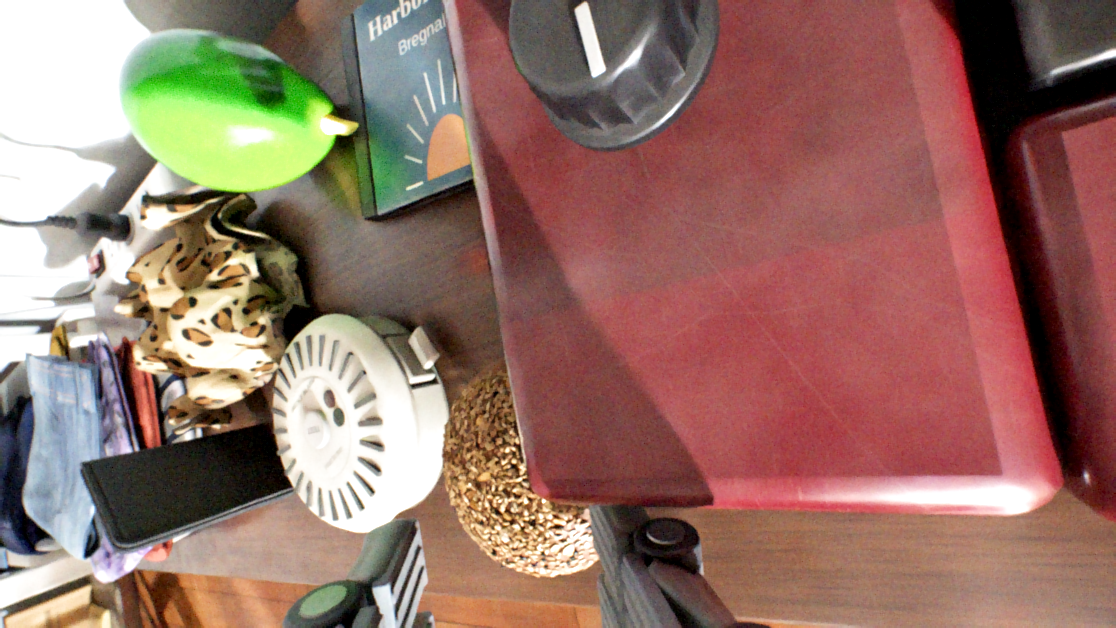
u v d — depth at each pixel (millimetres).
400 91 240
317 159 272
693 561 91
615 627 110
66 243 565
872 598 151
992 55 64
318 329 245
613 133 75
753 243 68
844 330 62
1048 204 52
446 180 226
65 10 290
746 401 70
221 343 294
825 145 62
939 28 57
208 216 314
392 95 243
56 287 679
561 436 88
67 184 456
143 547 254
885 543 148
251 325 288
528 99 87
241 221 326
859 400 62
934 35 56
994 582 135
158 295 324
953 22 57
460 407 173
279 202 327
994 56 64
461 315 240
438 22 223
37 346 761
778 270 66
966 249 56
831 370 64
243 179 254
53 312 770
